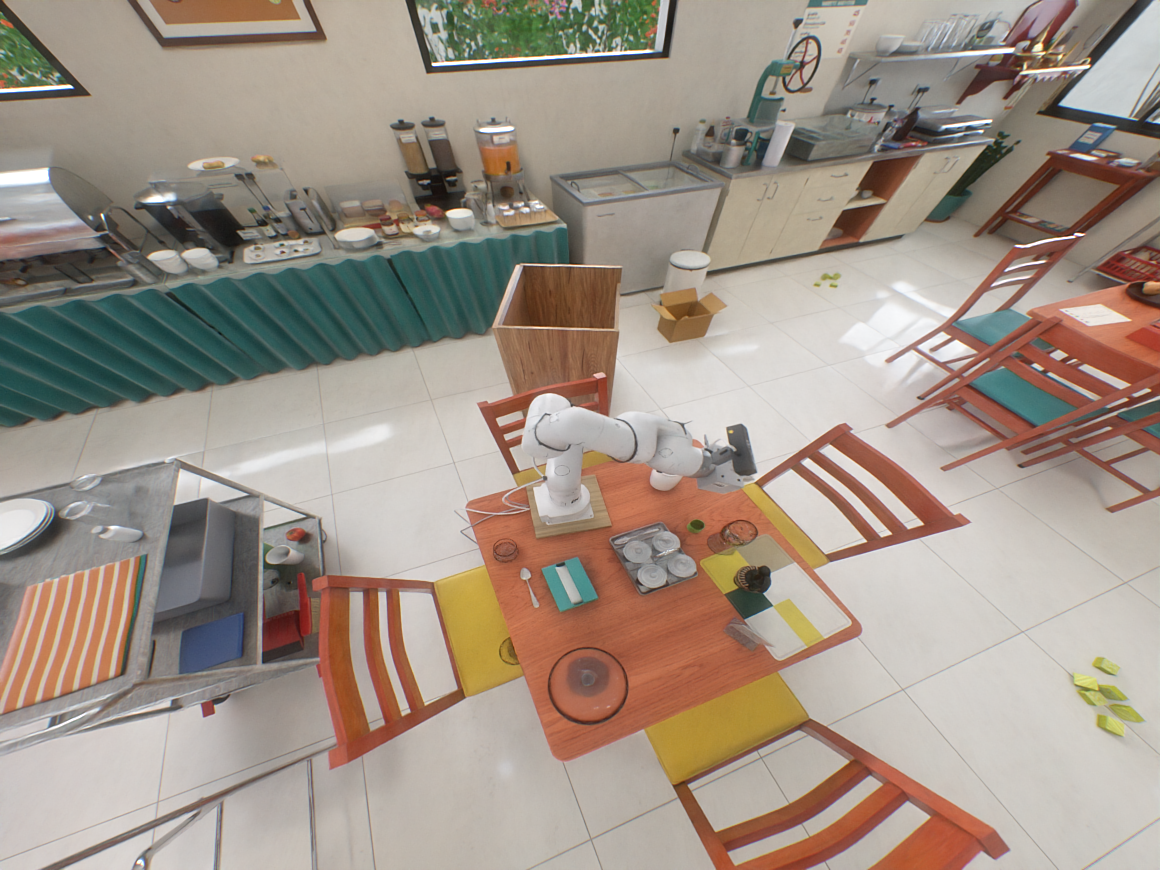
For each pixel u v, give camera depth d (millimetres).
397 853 1146
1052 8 2610
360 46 1772
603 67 2125
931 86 2841
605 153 2526
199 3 1531
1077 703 1367
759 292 3030
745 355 2557
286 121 1913
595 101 2253
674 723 1002
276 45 1691
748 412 2240
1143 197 2866
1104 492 1899
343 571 1672
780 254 3173
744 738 980
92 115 1699
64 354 1942
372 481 1957
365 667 1446
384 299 2209
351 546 1742
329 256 1990
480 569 1255
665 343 2639
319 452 2073
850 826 687
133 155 1847
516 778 1249
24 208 1576
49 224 1626
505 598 934
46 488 1044
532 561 990
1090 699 1355
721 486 746
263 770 1264
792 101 2615
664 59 2182
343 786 1239
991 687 1398
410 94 1971
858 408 2256
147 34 1560
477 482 1951
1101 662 1426
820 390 2350
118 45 1561
